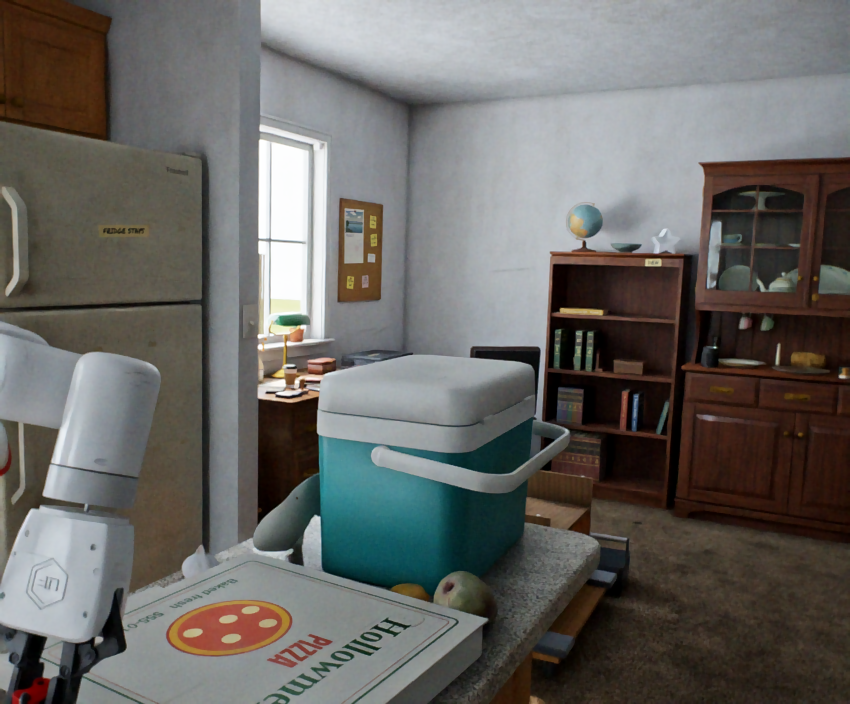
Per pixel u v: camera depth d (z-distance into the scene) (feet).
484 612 3.118
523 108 16.671
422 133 17.795
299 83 14.171
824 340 14.378
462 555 3.518
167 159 8.111
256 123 8.688
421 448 3.457
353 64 14.334
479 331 17.597
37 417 2.387
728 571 11.978
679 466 14.413
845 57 12.934
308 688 2.474
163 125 8.930
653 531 13.723
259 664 2.615
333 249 15.571
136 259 7.857
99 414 2.246
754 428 13.771
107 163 7.451
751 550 12.921
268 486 11.733
